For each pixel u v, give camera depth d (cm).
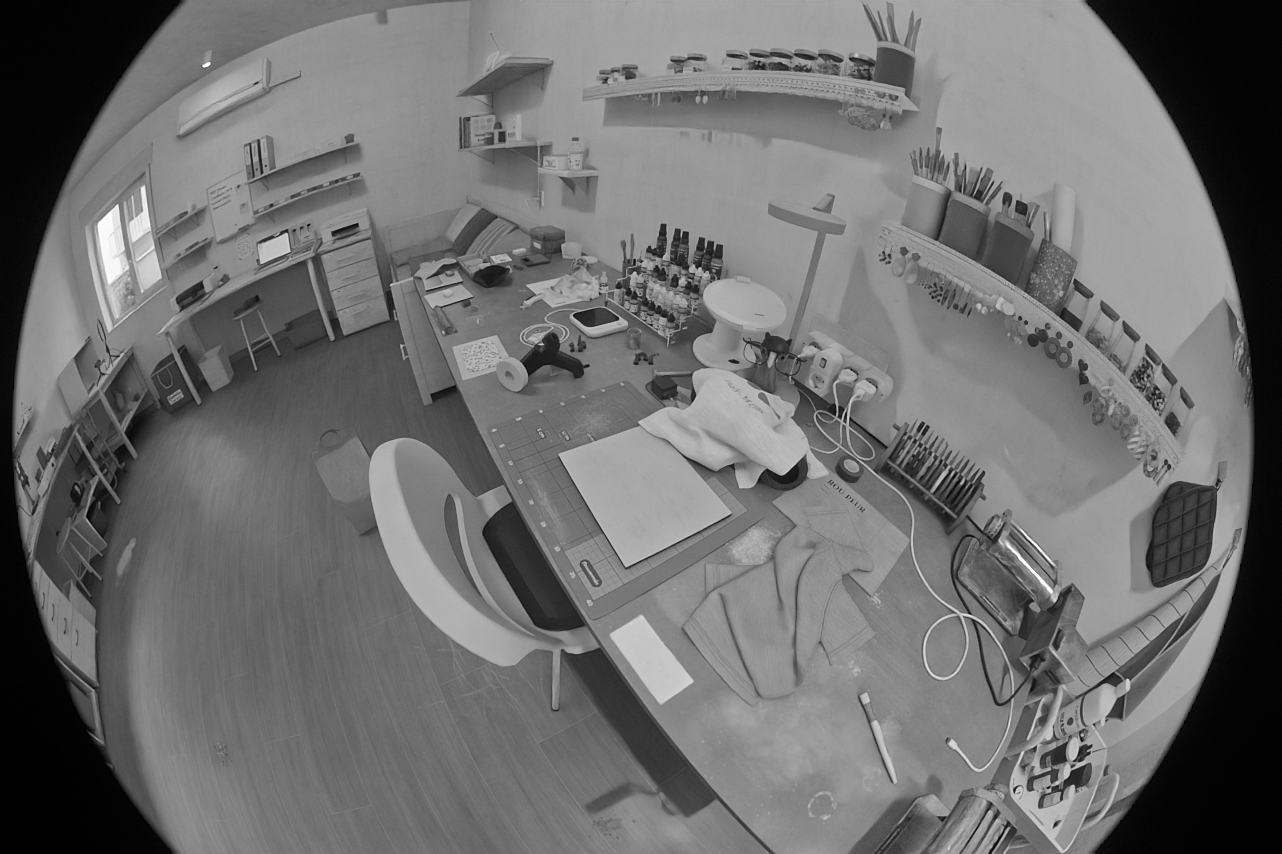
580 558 53.9
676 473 66.4
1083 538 36.7
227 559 102.7
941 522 60.7
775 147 71.5
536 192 182.7
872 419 79.5
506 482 63.7
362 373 211.0
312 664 86.0
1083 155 17.2
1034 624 36.7
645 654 44.2
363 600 109.0
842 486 66.7
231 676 68.0
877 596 50.0
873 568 53.4
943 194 42.3
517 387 81.2
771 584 50.7
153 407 163.2
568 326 106.4
